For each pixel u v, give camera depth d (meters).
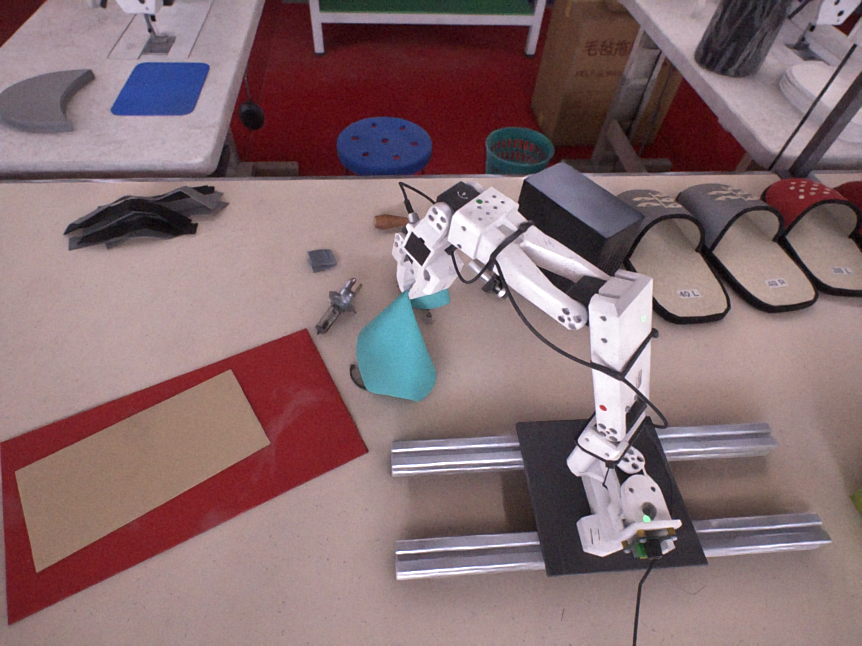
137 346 0.640
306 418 0.585
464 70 2.790
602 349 0.363
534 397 0.620
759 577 0.502
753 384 0.647
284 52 2.825
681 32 1.368
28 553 0.483
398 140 1.511
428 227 0.421
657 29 1.395
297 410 0.591
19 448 0.547
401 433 0.582
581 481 0.518
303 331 0.663
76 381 0.605
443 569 0.466
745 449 0.562
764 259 0.774
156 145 0.930
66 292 0.690
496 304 0.712
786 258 0.778
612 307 0.339
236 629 0.455
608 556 0.474
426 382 0.598
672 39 1.336
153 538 0.496
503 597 0.481
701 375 0.652
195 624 0.456
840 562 0.515
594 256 0.618
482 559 0.473
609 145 2.164
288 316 0.681
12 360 0.619
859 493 0.548
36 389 0.596
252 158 2.187
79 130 0.949
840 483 0.568
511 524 0.524
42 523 0.498
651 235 0.797
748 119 1.091
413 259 0.456
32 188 0.823
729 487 0.560
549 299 0.372
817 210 0.858
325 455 0.558
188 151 0.923
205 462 0.545
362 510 0.525
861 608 0.489
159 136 0.949
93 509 0.509
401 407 0.603
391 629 0.460
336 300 0.664
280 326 0.670
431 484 0.546
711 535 0.501
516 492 0.545
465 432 0.586
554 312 0.376
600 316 0.346
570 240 0.639
